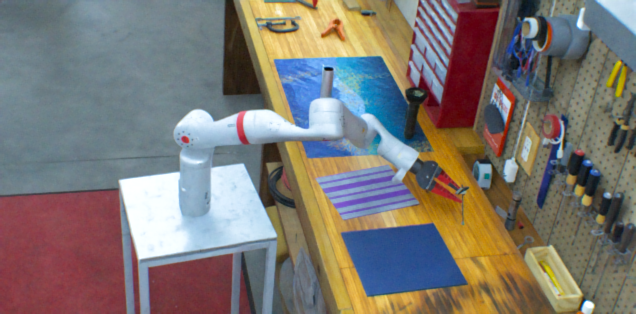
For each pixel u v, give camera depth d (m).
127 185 2.589
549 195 2.480
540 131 2.517
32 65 4.918
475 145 2.909
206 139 2.297
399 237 2.451
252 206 2.555
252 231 2.457
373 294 2.243
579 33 2.201
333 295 2.237
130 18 5.538
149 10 5.663
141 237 2.394
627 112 2.042
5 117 4.441
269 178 3.371
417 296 2.257
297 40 3.460
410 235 2.463
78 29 5.345
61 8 5.574
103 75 4.892
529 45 2.555
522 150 2.617
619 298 2.146
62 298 3.381
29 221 3.755
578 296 2.278
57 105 4.581
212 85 4.904
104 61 5.031
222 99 4.782
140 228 2.426
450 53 2.809
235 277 2.988
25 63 4.930
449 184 2.475
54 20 5.421
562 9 2.353
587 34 2.207
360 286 2.271
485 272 2.362
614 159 2.137
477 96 2.930
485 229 2.524
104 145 4.305
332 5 3.779
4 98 4.595
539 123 2.518
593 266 2.207
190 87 4.863
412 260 2.371
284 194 3.328
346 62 3.335
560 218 2.423
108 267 3.553
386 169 2.739
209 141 2.298
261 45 3.396
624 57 1.491
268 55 3.329
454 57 2.815
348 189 2.630
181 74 4.980
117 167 4.157
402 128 2.959
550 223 2.482
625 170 2.094
